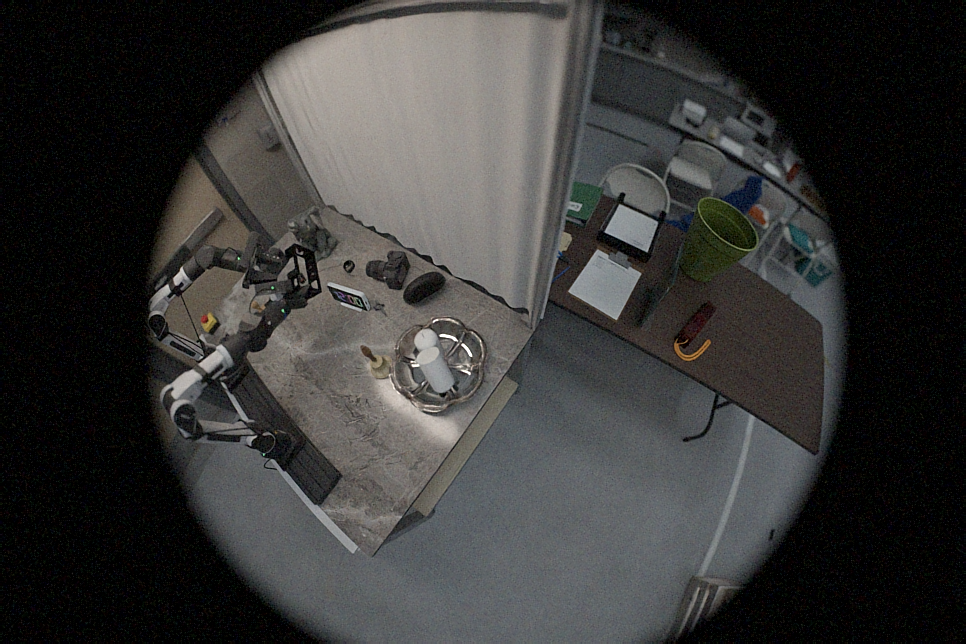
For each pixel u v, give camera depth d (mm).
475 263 955
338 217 1271
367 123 676
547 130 450
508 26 319
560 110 361
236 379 849
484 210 709
